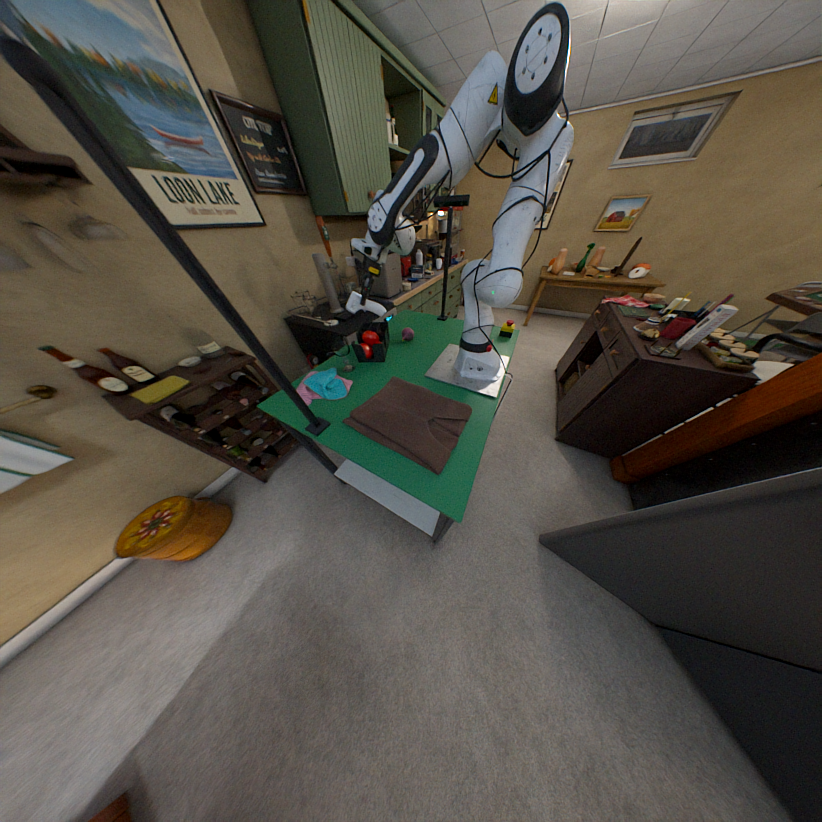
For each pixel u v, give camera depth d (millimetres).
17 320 655
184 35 753
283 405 694
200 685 795
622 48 1359
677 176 2142
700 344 990
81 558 935
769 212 2056
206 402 1100
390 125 1451
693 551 519
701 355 957
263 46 911
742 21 1230
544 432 1646
